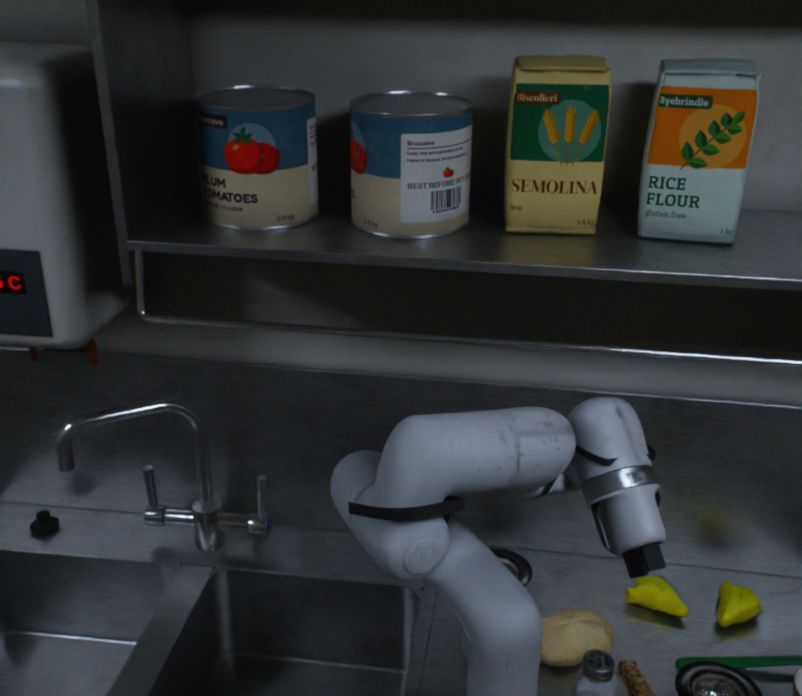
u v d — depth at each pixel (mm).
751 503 1489
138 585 1571
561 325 1425
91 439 1616
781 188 1298
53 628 1635
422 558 918
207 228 1212
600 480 984
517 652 1035
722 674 1298
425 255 1130
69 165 1227
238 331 1506
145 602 1584
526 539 1577
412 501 895
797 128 1264
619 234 1208
